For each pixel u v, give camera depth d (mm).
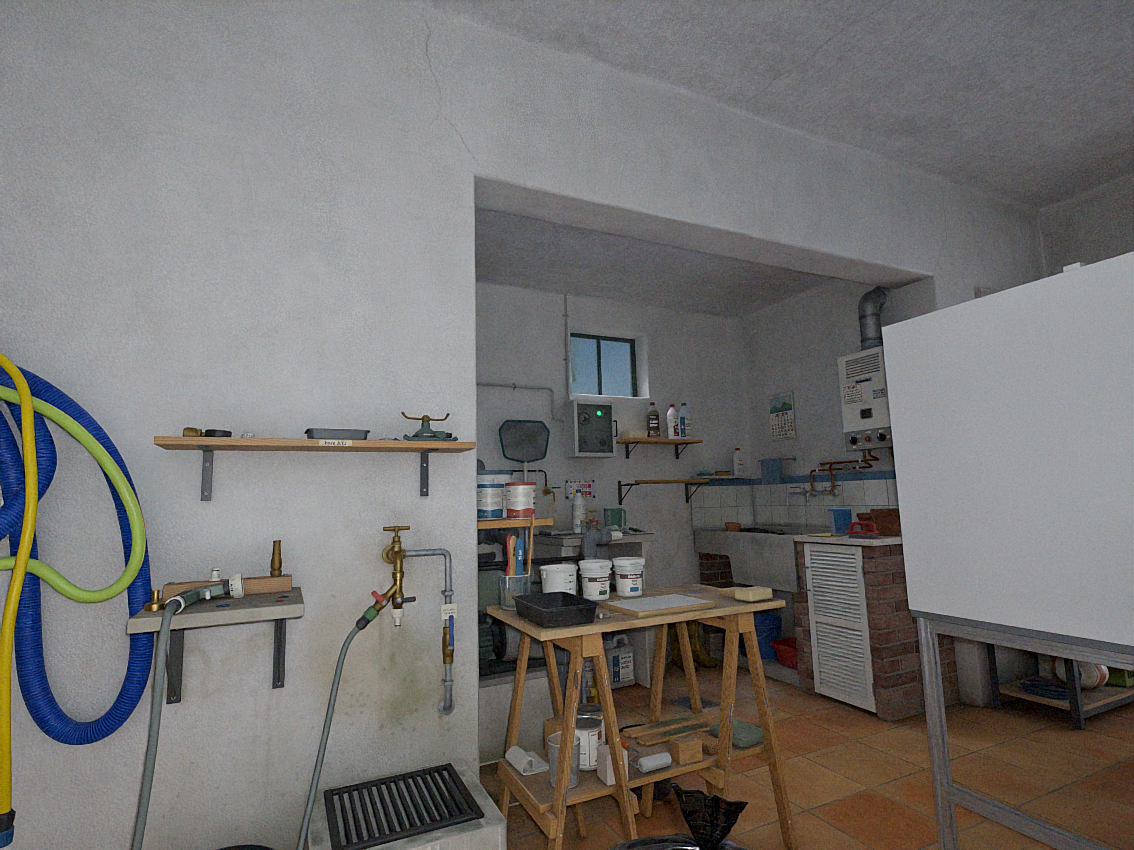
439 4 2086
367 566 1778
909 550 1831
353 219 1889
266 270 1758
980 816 1959
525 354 3744
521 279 3633
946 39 2315
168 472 1592
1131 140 3030
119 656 1496
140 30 1696
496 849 1431
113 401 1559
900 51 2376
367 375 1848
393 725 1754
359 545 1775
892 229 3107
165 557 1563
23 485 1352
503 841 1440
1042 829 1504
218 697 1574
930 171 3276
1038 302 1532
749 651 1842
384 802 1538
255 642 1628
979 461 1652
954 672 3013
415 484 1869
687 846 804
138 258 1624
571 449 3681
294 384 1754
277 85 1840
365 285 1880
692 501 4143
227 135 1762
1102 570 1396
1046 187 3482
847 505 3648
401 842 1375
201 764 1541
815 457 3895
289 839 1602
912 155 3112
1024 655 3134
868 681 2878
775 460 4100
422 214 1994
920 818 1956
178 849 1498
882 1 2127
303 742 1646
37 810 1395
